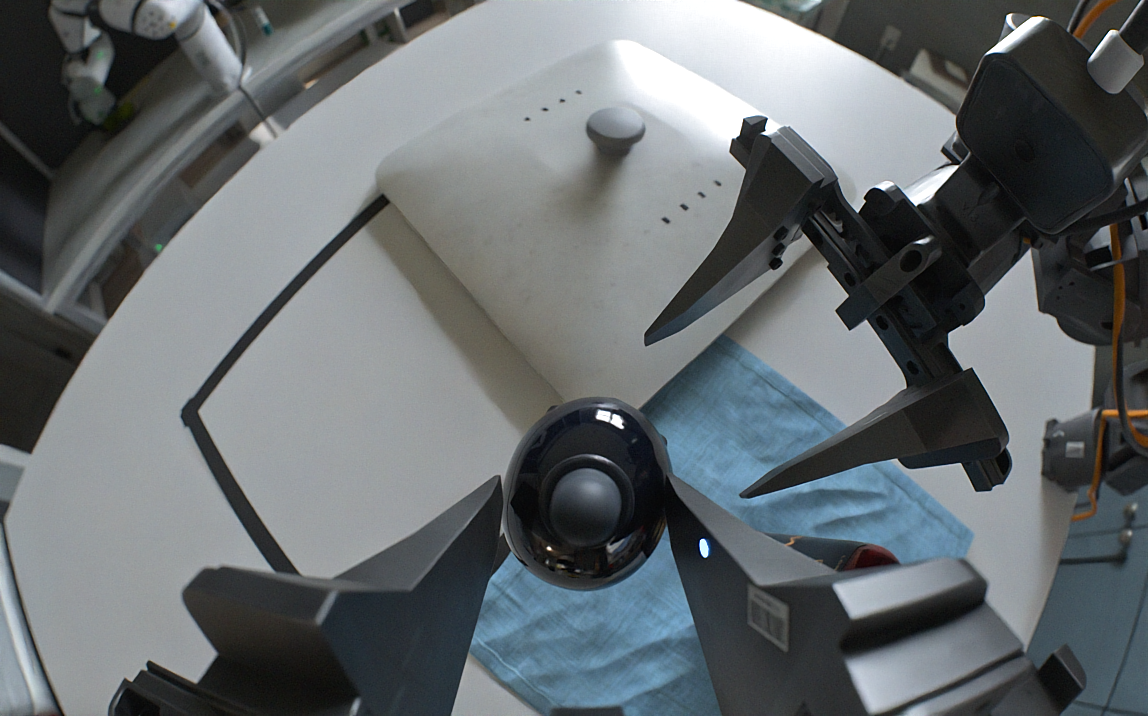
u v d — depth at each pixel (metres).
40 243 0.606
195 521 0.252
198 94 0.744
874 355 0.278
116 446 0.276
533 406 0.277
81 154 0.793
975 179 0.098
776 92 0.392
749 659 0.065
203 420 0.283
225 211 0.372
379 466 0.266
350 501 0.258
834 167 0.326
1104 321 0.116
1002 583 0.205
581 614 0.228
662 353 0.267
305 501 0.258
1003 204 0.092
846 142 0.362
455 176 0.324
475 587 0.094
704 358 0.283
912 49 1.368
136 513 0.252
